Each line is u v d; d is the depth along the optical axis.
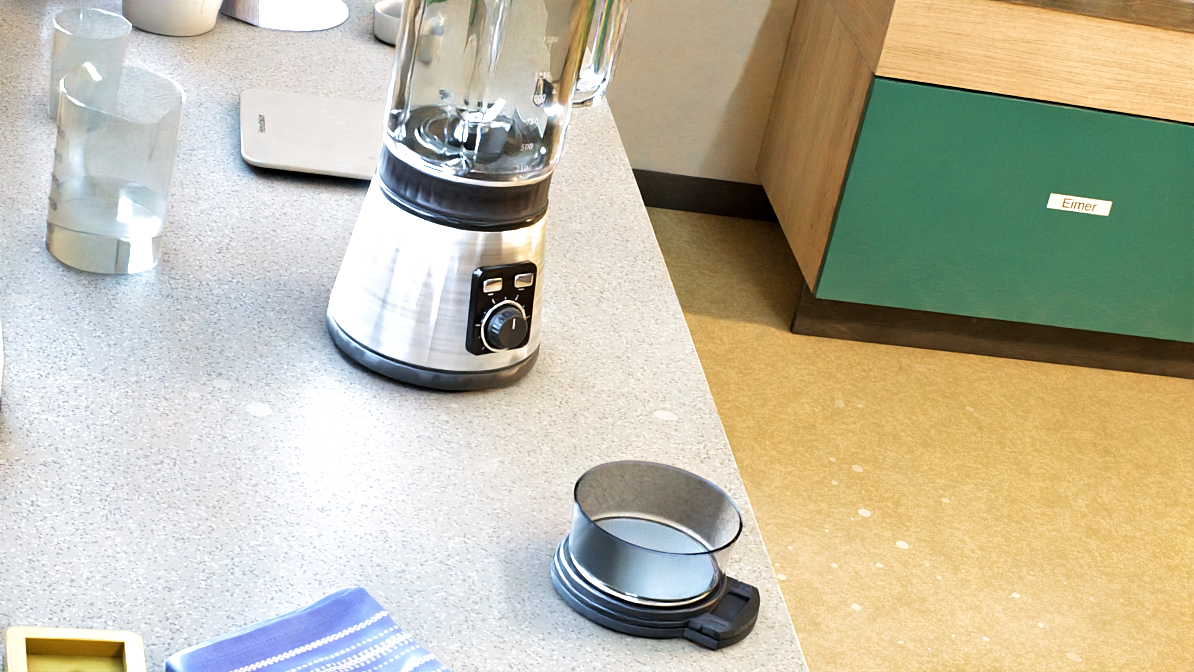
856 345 4.174
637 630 1.751
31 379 1.891
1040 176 4.012
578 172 2.437
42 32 2.479
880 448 3.877
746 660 1.757
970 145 3.966
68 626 1.627
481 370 1.999
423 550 1.797
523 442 1.961
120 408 1.881
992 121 3.951
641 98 4.390
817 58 4.188
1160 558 3.748
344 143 2.343
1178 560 3.753
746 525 1.919
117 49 2.478
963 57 3.888
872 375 4.090
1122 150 4.010
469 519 1.846
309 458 1.875
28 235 2.094
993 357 4.241
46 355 1.927
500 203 1.948
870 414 3.969
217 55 2.514
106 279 2.055
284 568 1.740
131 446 1.838
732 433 3.824
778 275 4.352
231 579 1.715
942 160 3.973
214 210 2.206
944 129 3.946
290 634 1.642
